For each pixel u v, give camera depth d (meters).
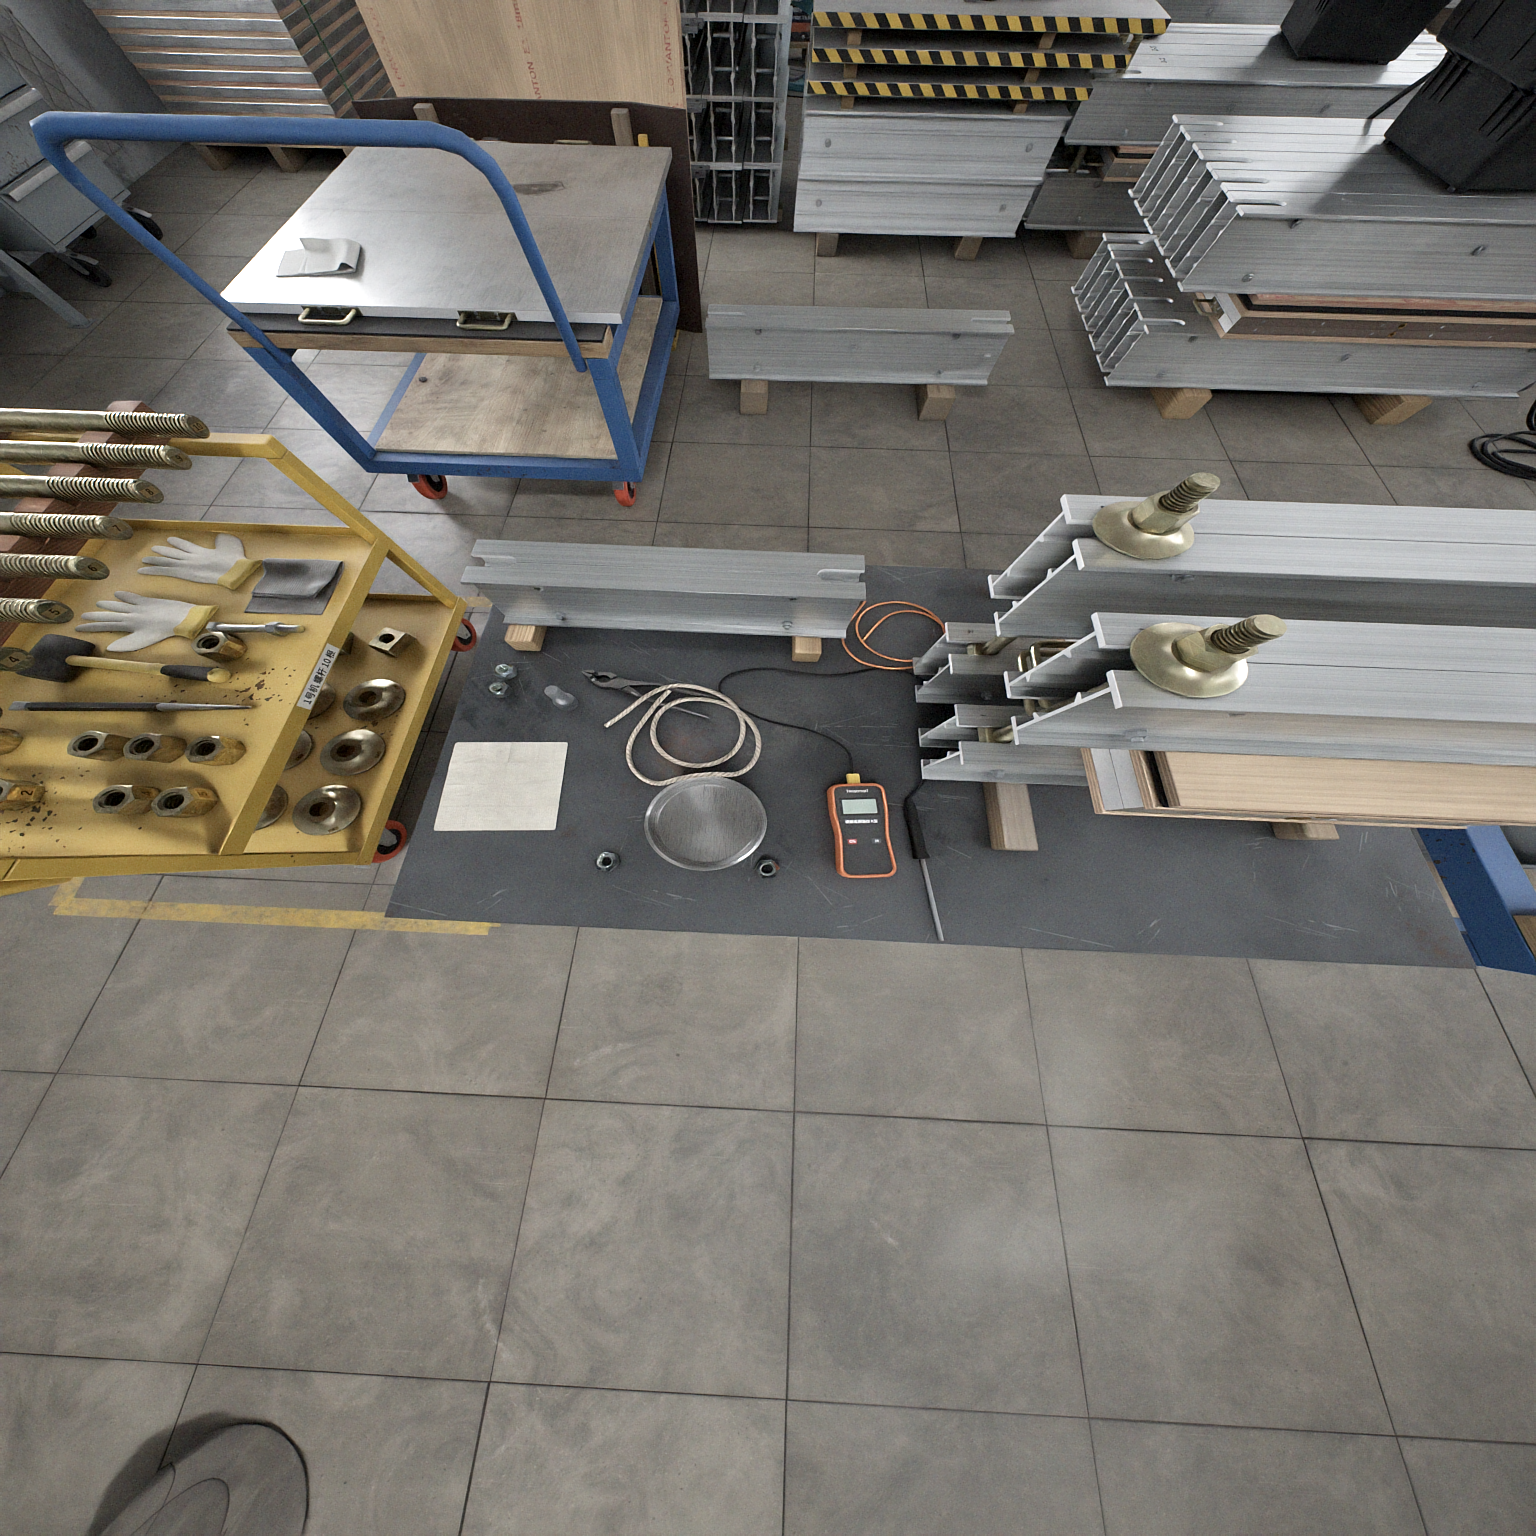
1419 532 0.350
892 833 0.625
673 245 1.667
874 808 0.609
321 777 1.066
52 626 0.900
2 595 0.584
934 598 0.777
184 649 0.881
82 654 0.851
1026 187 2.029
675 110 1.351
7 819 0.754
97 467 0.671
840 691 0.709
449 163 1.309
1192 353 1.638
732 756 0.667
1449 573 0.335
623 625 0.702
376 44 1.383
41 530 0.594
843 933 0.577
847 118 1.859
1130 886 0.600
